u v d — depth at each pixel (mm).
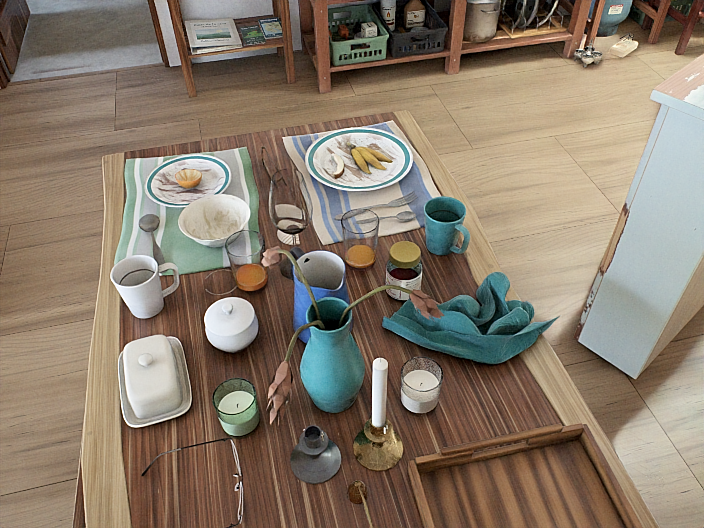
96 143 2931
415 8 3351
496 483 938
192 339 1150
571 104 3111
